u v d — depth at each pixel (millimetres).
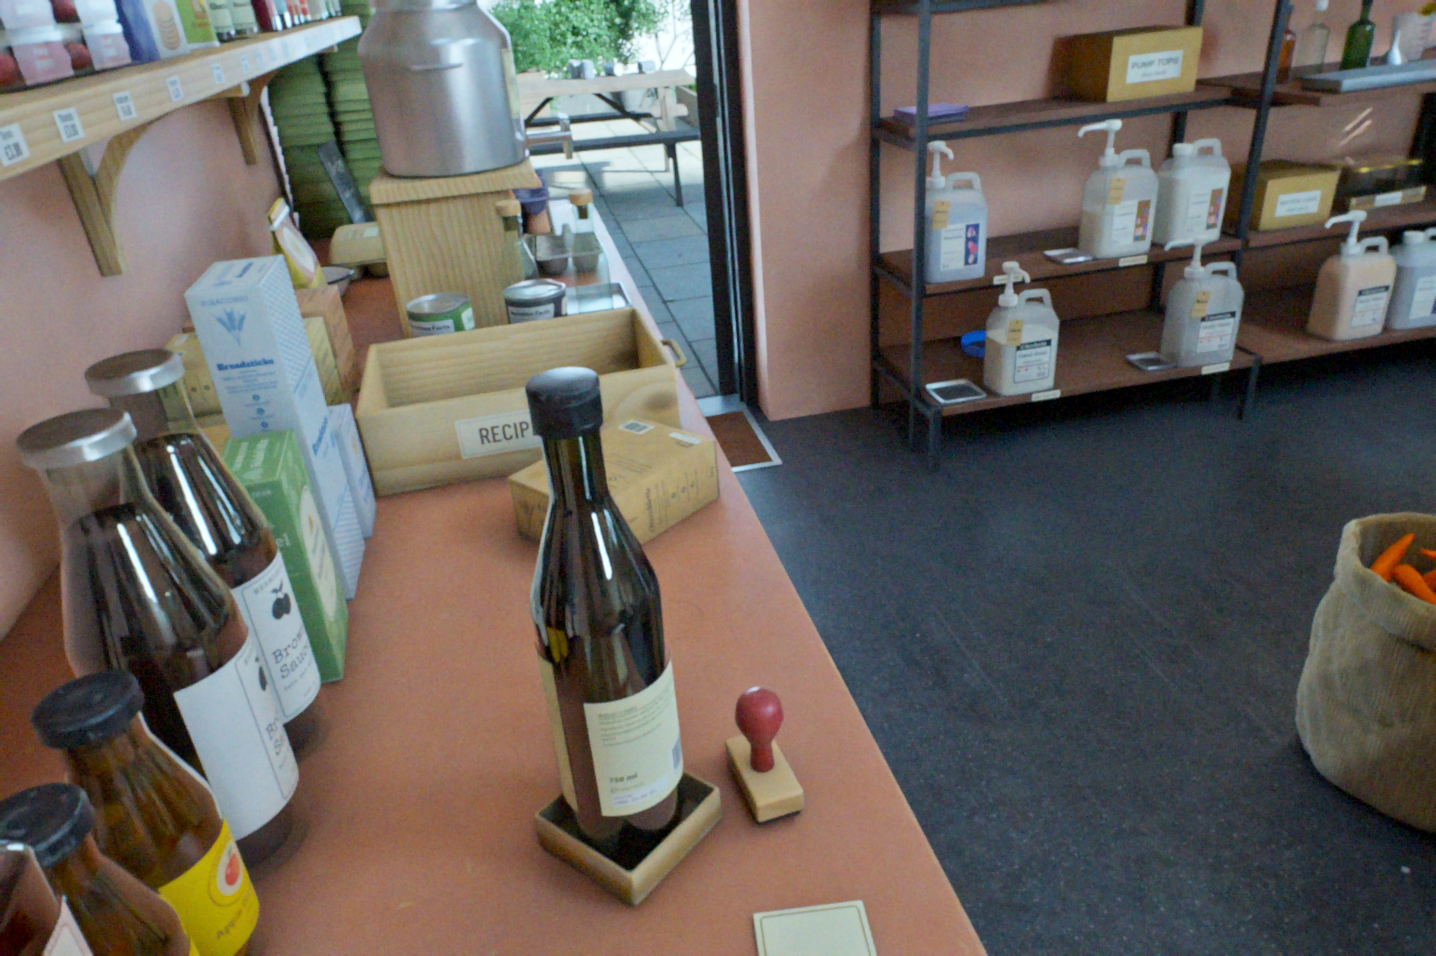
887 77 2945
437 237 1255
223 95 1017
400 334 1387
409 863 545
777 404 3339
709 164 3226
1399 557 1687
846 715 624
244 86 1027
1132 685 2049
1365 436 2941
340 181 1807
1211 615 2238
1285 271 3528
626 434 889
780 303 3183
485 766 608
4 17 550
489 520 886
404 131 1212
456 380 1119
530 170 1235
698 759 599
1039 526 2627
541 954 489
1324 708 1741
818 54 2876
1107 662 2119
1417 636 1532
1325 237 3068
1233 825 1718
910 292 2876
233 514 559
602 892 518
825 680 655
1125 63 2829
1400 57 2949
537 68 10431
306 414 731
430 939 501
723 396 3571
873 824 545
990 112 2890
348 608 776
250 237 1675
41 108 499
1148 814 1751
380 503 932
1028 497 2768
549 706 491
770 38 2829
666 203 6617
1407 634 1543
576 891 520
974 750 1916
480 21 1202
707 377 3763
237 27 1075
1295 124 3289
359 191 1951
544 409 420
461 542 855
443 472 947
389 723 650
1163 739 1908
